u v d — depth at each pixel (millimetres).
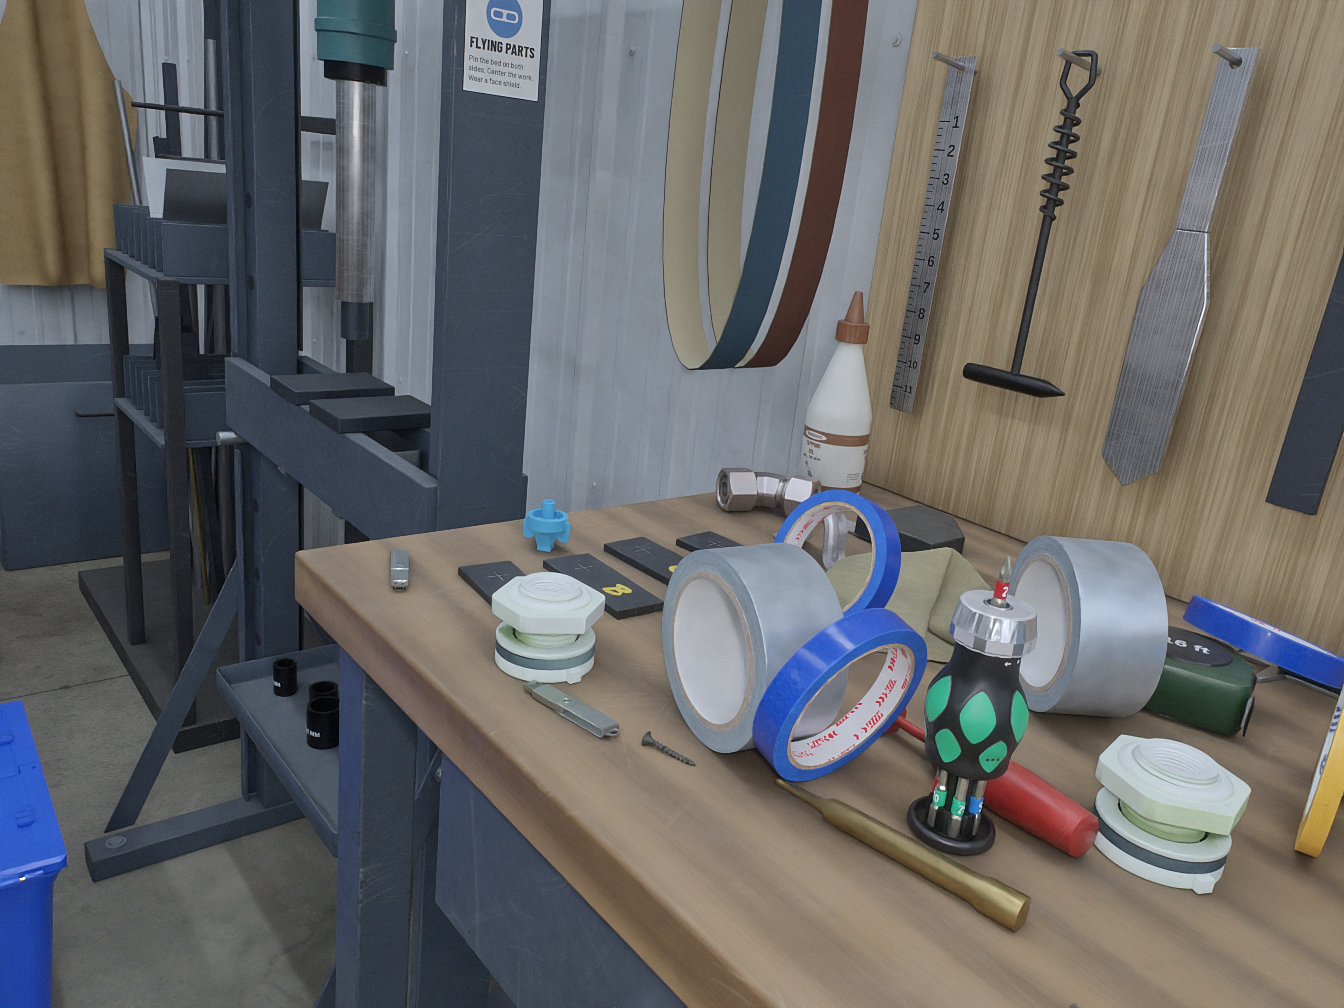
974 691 459
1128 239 839
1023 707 464
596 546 818
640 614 700
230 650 2351
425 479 1131
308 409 1363
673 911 427
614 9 1377
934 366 998
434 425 1100
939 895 452
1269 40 746
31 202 2913
